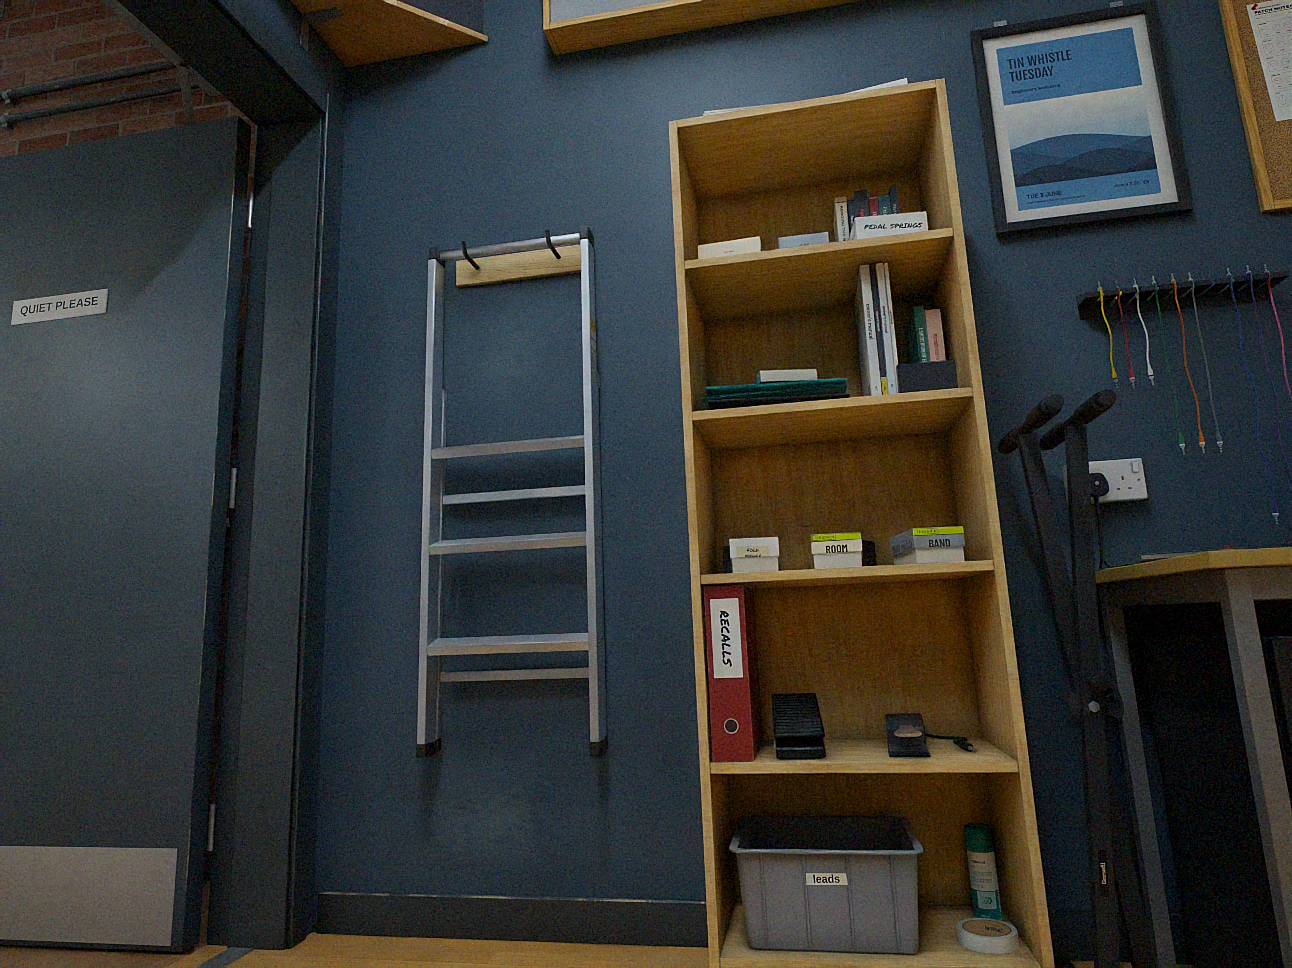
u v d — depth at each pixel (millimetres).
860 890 1394
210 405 2002
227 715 1908
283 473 1984
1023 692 1671
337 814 1912
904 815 1649
